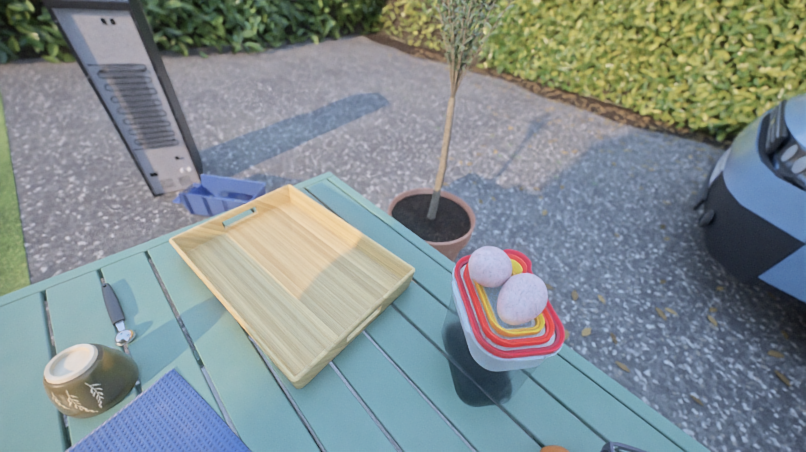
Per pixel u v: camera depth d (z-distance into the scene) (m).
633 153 3.072
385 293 0.660
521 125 3.398
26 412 0.460
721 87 3.260
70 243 1.646
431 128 3.140
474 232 1.965
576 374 0.563
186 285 0.644
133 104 1.675
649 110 3.854
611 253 1.914
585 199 2.360
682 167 2.913
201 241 0.717
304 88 3.765
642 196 2.459
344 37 6.279
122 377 0.470
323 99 3.530
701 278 1.810
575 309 1.569
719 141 3.472
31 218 1.763
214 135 2.680
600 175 2.671
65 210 1.832
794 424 1.235
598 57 4.014
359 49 5.566
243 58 4.561
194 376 0.511
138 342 0.547
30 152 2.261
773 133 1.571
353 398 0.504
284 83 3.851
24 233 1.676
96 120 2.717
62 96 3.033
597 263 1.837
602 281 1.730
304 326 0.587
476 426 0.487
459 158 2.699
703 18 3.251
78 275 0.643
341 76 4.247
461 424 0.487
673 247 2.005
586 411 0.517
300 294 0.641
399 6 6.157
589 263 1.831
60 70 3.558
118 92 1.619
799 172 1.296
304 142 2.705
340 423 0.476
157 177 1.942
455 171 2.524
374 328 0.603
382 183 2.308
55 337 0.545
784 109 1.764
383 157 2.608
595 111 3.958
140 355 0.531
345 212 0.866
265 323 0.585
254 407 0.483
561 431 0.491
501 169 2.611
